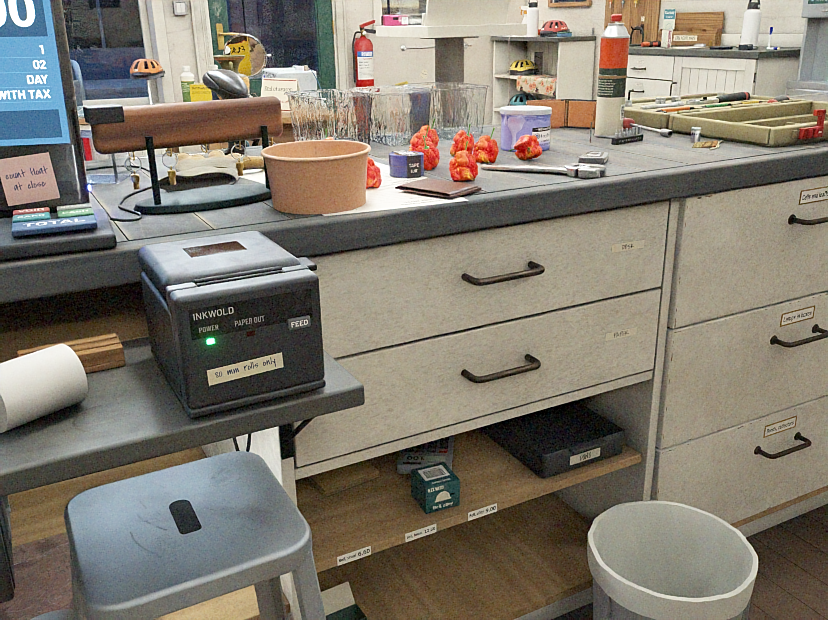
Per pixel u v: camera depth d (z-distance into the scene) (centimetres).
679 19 528.8
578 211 122.6
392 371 118.2
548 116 150.3
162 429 76.3
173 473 99.1
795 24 460.2
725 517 167.6
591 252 129.6
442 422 125.6
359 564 160.0
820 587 166.7
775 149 147.8
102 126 102.3
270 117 114.9
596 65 609.7
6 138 101.0
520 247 122.5
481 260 119.8
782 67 442.1
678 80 480.9
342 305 110.9
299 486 144.1
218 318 75.3
